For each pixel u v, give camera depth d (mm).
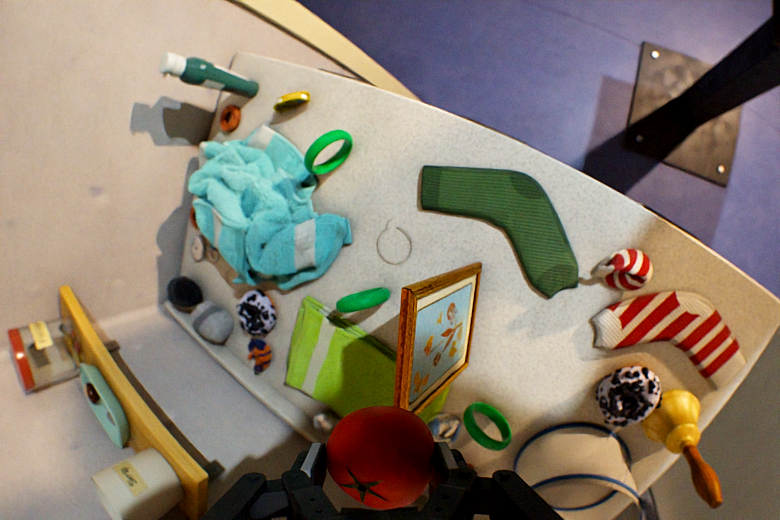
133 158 447
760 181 822
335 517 96
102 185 417
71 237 399
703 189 927
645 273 307
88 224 420
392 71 1302
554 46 1047
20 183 289
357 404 483
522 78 1118
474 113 1211
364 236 459
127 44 338
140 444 333
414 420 176
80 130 343
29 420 286
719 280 294
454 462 153
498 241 392
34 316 373
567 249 355
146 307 609
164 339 578
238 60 502
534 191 358
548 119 1112
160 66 347
